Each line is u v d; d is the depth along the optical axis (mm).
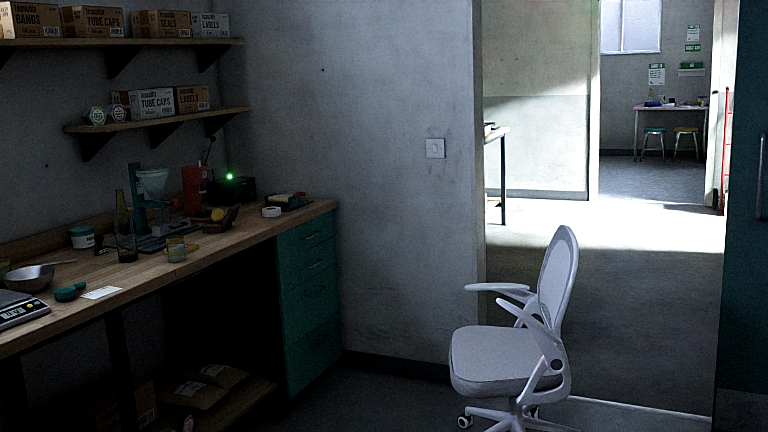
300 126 3256
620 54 9389
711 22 8837
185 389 2740
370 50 3011
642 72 9338
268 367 2988
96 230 2718
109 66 2742
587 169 6878
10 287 2012
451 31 2834
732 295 2537
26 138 2432
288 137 3299
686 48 9033
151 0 2955
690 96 9146
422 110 2970
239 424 2692
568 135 6883
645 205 6624
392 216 3152
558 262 2523
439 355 3212
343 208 3256
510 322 3927
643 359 3371
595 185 6866
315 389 3242
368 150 3128
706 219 5980
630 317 3905
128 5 2837
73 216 2638
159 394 2752
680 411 2871
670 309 3990
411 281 3187
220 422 2620
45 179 2514
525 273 4780
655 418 2829
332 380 3325
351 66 3068
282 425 2932
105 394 2510
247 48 3285
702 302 4070
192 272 2312
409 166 3057
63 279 2178
